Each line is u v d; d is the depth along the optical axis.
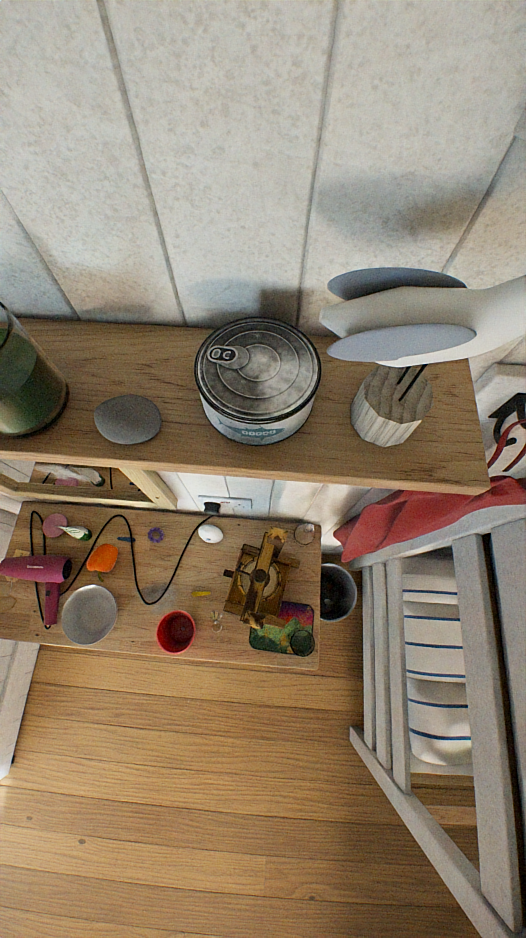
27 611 1.053
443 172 0.213
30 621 1.042
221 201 0.243
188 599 1.071
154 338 0.352
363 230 0.253
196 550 1.125
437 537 0.928
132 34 0.166
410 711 1.193
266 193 0.235
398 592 1.201
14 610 1.053
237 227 0.260
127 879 1.365
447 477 0.301
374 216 0.243
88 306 0.345
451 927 1.309
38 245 0.284
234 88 0.184
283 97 0.186
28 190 0.242
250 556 1.059
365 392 0.283
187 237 0.270
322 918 1.324
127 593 1.075
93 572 1.097
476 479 0.301
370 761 1.265
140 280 0.311
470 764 1.194
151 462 0.304
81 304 0.343
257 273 0.296
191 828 1.431
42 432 0.314
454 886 0.694
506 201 0.225
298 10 0.155
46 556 1.050
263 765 1.517
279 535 0.756
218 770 1.508
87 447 0.309
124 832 1.422
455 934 1.301
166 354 0.345
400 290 0.203
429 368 0.342
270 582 0.868
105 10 0.160
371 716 1.343
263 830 1.431
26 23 0.163
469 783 1.257
